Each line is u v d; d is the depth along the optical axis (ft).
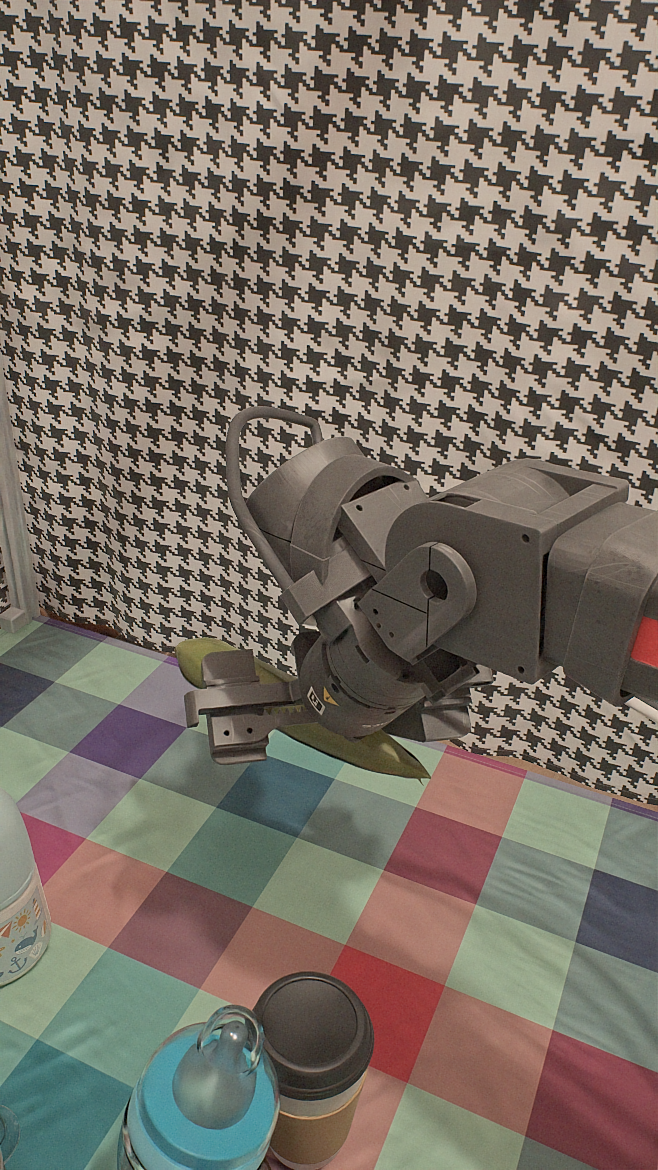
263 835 2.324
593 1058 1.857
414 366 2.153
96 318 2.471
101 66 2.130
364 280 2.125
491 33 1.780
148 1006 1.912
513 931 2.109
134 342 2.454
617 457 2.074
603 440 2.072
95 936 2.051
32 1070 1.787
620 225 1.854
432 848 2.311
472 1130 1.726
